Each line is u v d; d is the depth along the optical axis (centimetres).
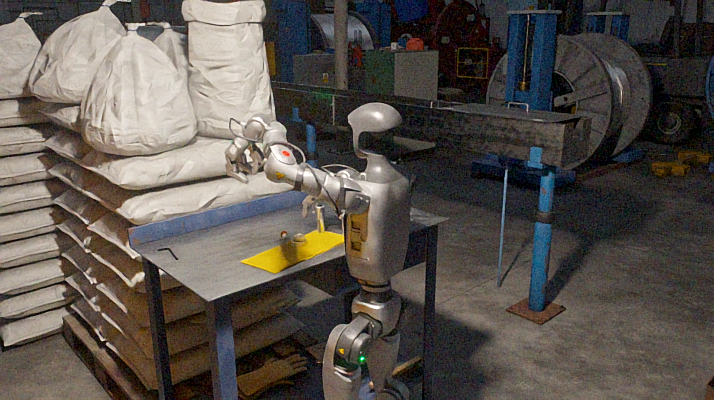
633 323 306.3
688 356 275.6
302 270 170.8
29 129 268.9
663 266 378.3
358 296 167.8
